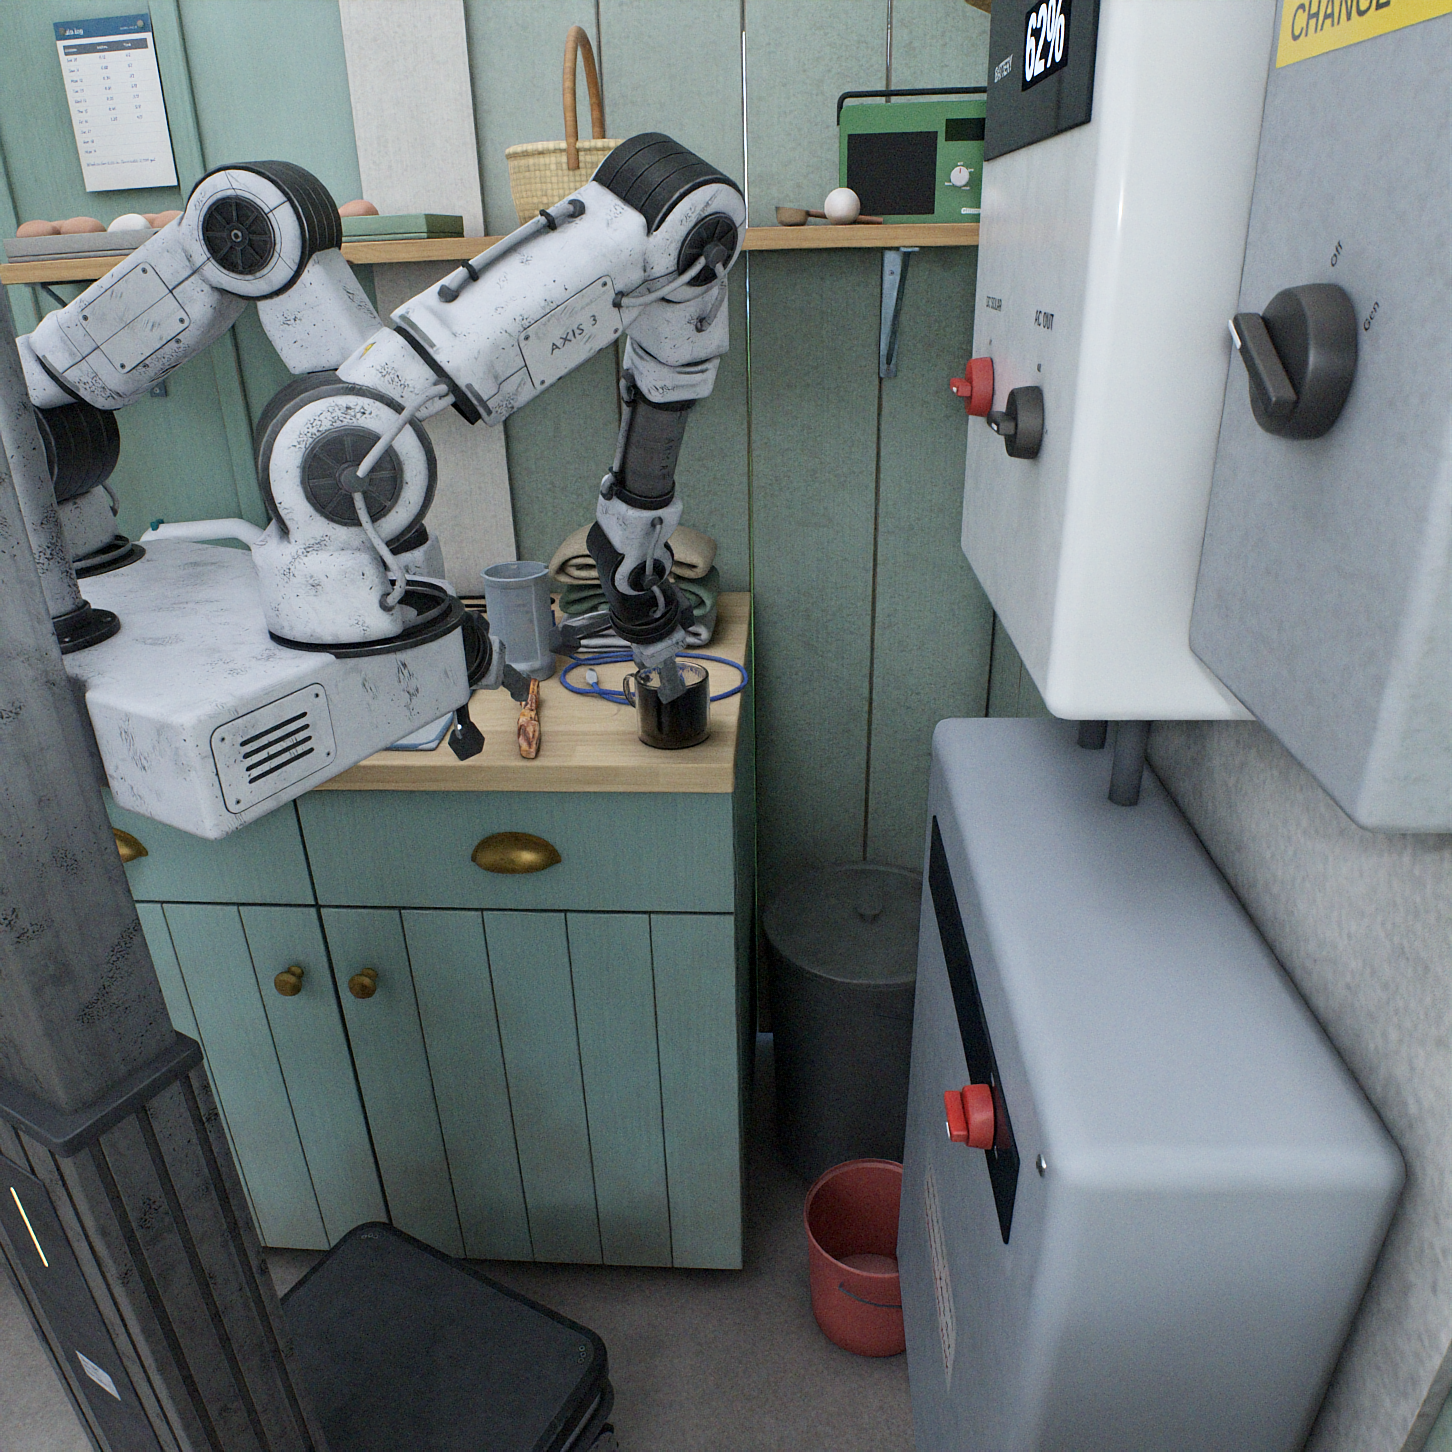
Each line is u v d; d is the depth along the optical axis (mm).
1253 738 704
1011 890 722
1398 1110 524
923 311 1490
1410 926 517
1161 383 544
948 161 1289
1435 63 330
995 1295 661
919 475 1586
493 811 1193
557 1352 1210
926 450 1570
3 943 617
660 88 1394
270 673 631
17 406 634
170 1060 720
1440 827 386
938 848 921
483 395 660
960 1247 800
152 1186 721
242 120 1436
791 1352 1462
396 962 1289
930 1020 987
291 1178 1460
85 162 1455
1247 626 487
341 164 1454
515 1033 1324
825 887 1725
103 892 668
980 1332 710
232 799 608
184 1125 738
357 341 759
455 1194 1451
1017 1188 603
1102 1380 569
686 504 1625
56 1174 684
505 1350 1214
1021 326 690
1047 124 599
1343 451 398
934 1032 959
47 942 639
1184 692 613
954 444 1564
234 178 698
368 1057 1356
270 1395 857
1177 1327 548
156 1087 710
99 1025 680
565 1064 1340
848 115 1290
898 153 1296
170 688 614
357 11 1360
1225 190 504
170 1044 732
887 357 1501
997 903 714
